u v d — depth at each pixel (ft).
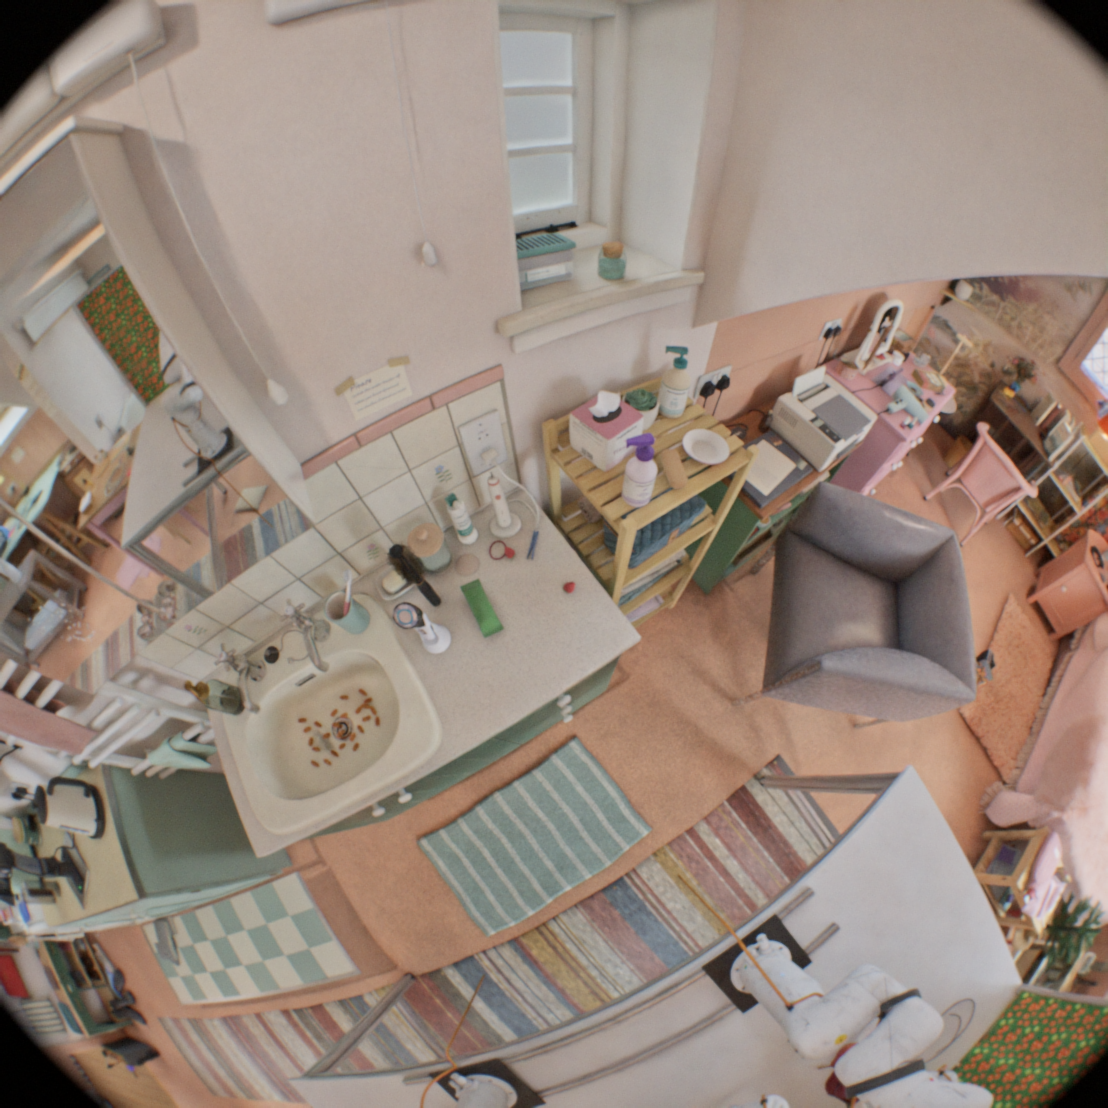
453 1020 2.972
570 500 4.137
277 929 3.349
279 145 0.726
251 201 0.845
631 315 2.528
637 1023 1.460
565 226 2.502
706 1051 1.276
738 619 5.850
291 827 2.049
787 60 0.875
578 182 2.296
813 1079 0.922
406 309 1.708
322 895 3.787
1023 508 6.038
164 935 2.485
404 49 0.623
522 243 2.062
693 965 1.685
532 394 2.712
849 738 4.901
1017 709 4.601
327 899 3.768
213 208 0.757
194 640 2.219
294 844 4.115
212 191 0.698
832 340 4.532
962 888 1.601
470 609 2.918
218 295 1.050
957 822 3.954
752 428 4.664
